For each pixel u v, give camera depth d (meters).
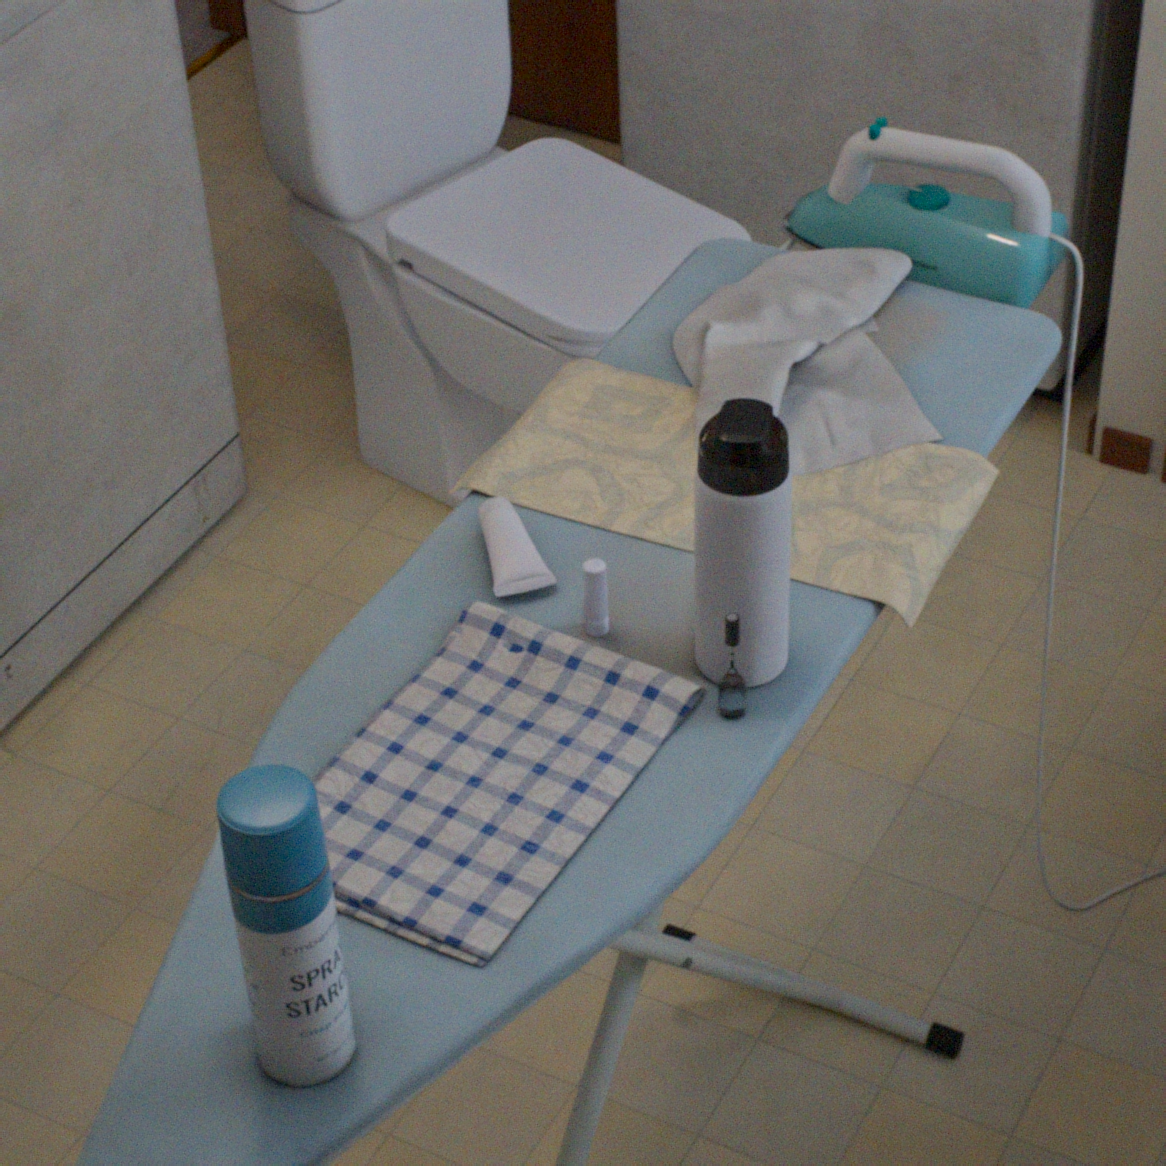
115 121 3.119
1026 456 3.682
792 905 3.011
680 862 1.823
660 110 3.713
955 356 2.304
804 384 2.273
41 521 3.216
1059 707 3.263
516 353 3.278
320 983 1.619
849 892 3.024
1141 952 2.934
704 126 3.692
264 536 3.600
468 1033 1.708
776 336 2.315
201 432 3.491
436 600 2.060
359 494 3.669
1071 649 3.350
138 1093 1.675
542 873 1.811
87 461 3.269
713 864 3.068
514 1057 2.846
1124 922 2.971
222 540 3.597
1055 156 3.436
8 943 3.009
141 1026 1.720
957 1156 2.719
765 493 1.846
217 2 4.778
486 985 1.737
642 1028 2.872
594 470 2.186
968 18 3.377
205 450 3.513
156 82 3.172
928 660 3.343
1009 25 3.353
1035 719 3.247
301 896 1.565
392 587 2.075
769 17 3.528
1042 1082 2.792
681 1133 2.756
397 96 3.421
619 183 3.438
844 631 2.012
